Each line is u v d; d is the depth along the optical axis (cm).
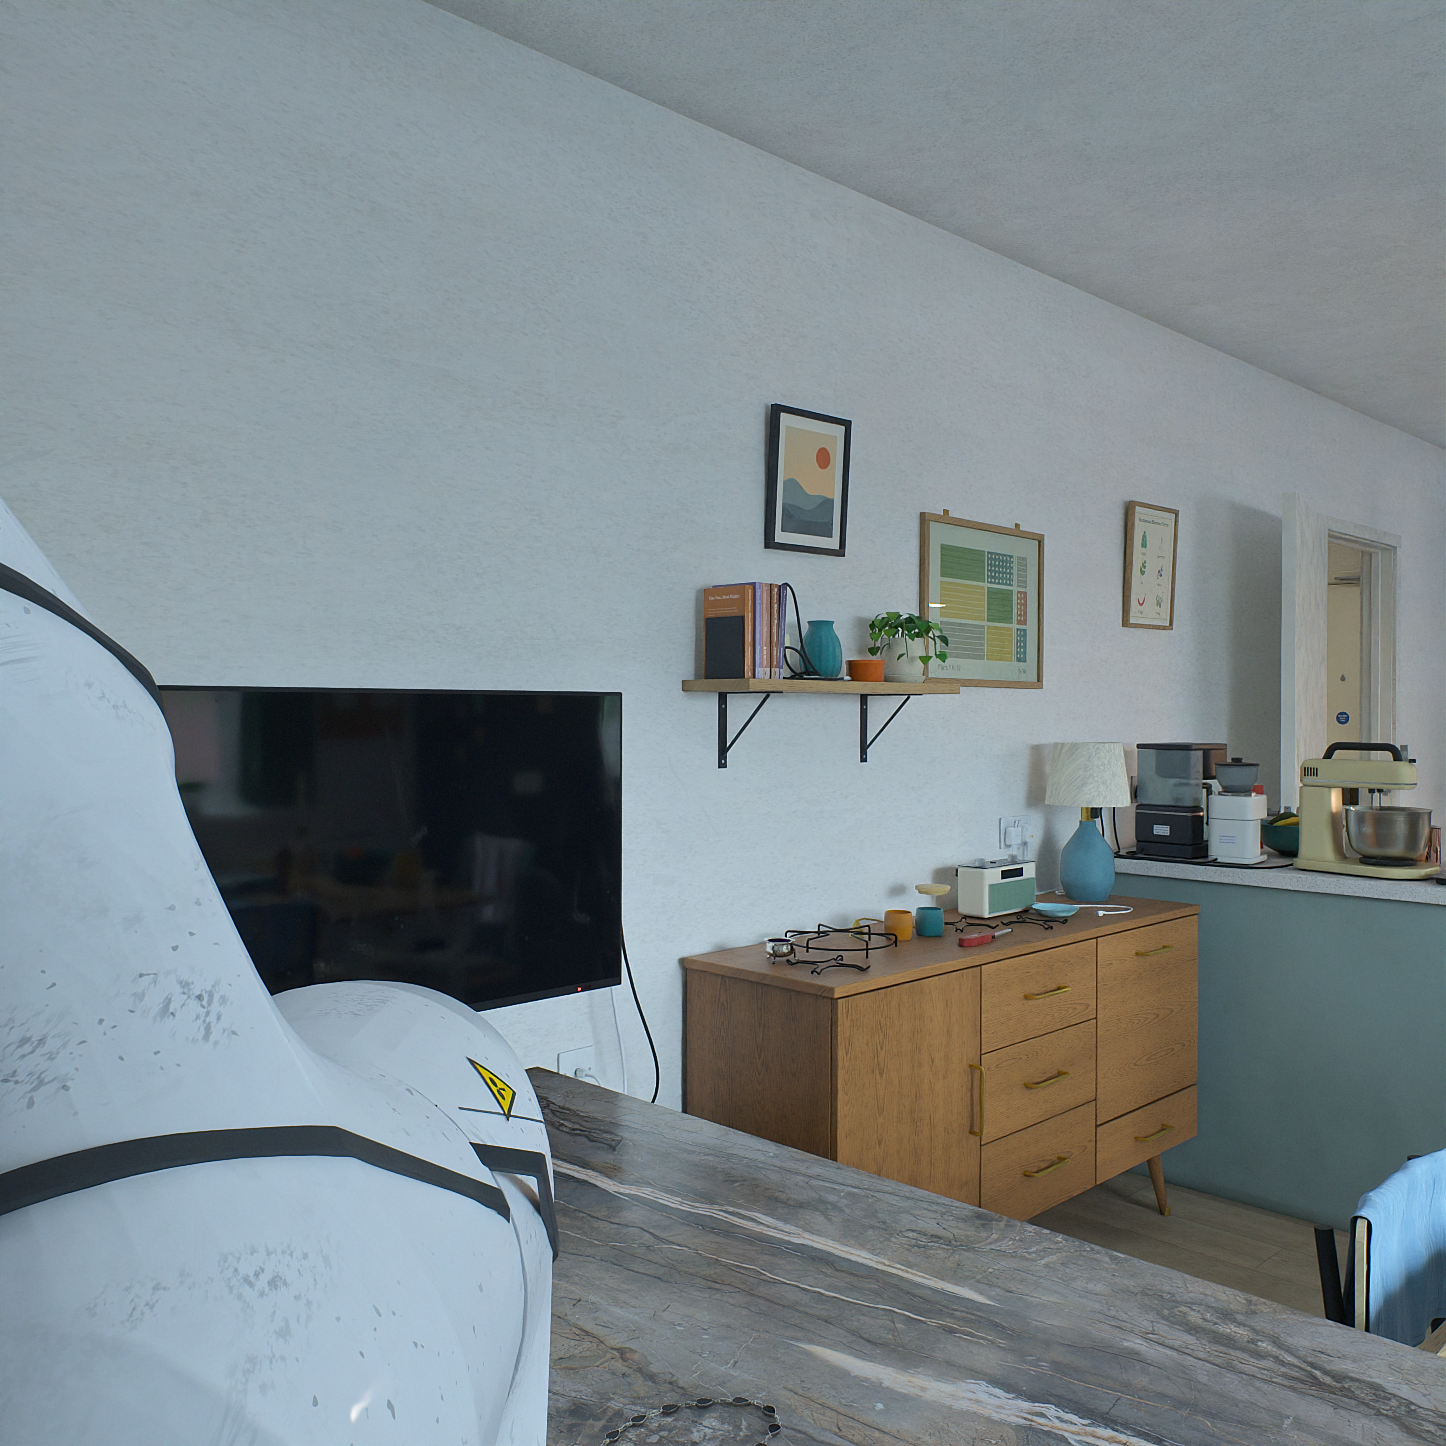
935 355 337.3
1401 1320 143.1
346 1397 18.5
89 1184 18.9
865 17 235.5
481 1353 22.8
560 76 251.9
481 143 239.3
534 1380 31.6
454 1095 29.1
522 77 245.6
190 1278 18.3
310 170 215.8
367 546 223.5
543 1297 31.9
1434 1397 90.7
